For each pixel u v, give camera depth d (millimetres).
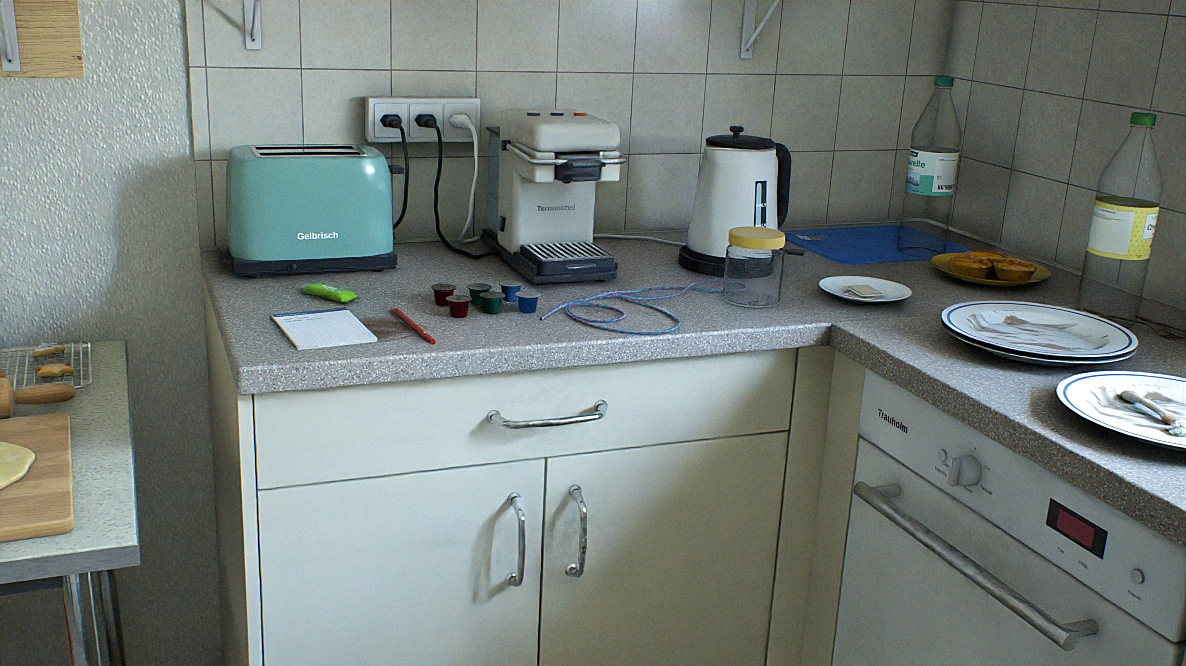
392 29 2007
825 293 1919
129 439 1593
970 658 1567
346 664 1674
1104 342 1647
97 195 1924
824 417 1855
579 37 2131
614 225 2267
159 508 2115
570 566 1759
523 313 1733
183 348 2047
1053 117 2161
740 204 1961
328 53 1980
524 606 1755
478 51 2071
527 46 2101
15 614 2078
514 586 1711
